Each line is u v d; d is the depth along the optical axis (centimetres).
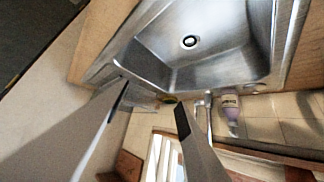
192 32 39.6
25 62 60.8
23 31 62.3
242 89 40.5
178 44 46.1
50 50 69.8
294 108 34.4
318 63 23.7
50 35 71.4
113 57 35.0
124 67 41.0
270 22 18.3
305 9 15.0
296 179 28.7
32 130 58.0
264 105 39.8
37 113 60.5
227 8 30.6
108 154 84.6
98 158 79.0
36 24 67.1
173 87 59.4
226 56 44.4
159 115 76.7
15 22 60.5
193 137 6.3
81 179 69.5
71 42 79.6
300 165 28.0
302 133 31.2
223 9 31.0
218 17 33.2
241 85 37.9
